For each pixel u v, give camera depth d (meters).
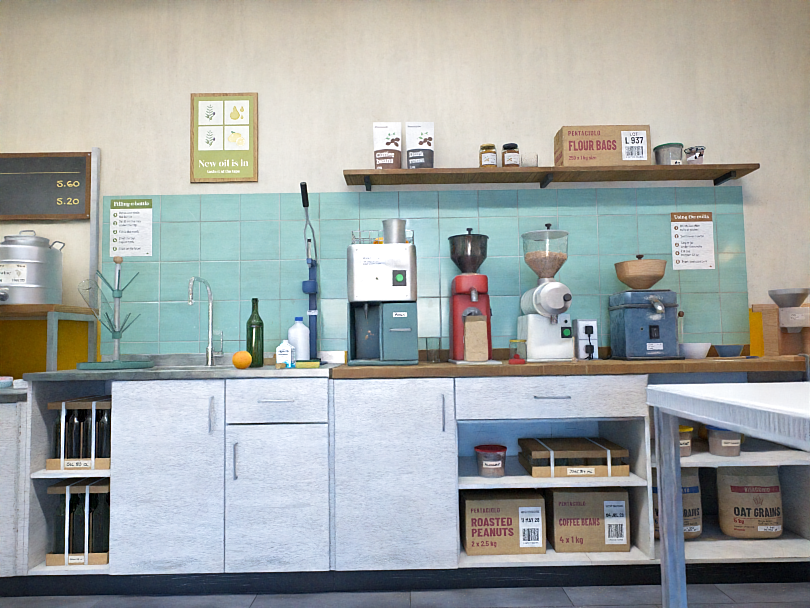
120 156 2.898
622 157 2.724
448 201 2.883
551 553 2.304
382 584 2.261
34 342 2.839
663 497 1.533
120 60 2.930
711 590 2.210
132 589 2.257
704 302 2.856
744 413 1.105
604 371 2.241
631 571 2.267
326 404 2.237
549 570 2.267
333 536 2.224
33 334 2.841
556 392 2.243
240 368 2.273
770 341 2.393
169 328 2.839
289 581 2.261
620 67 2.936
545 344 2.519
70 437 2.350
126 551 2.200
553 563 2.221
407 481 2.219
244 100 2.902
